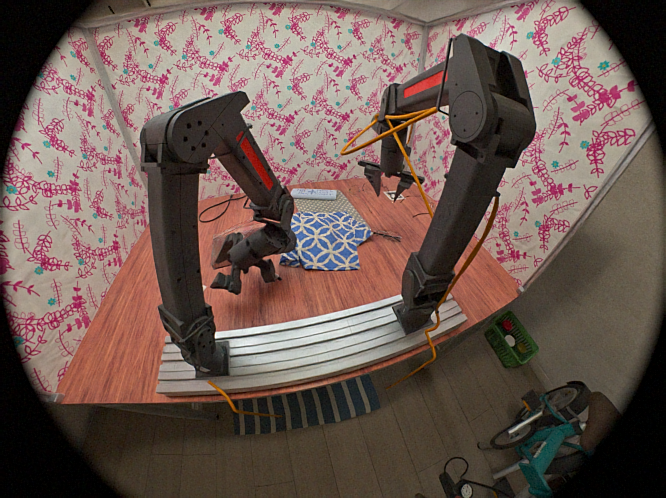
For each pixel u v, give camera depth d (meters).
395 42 0.595
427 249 0.285
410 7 1.302
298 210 0.751
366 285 0.503
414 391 0.901
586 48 0.189
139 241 0.591
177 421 0.671
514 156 0.157
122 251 0.502
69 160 0.300
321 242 0.577
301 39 0.529
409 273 0.320
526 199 0.432
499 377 0.882
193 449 0.589
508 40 0.324
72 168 0.311
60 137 0.269
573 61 0.218
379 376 0.984
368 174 0.488
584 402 0.420
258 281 0.500
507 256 0.524
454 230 0.227
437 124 0.719
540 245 0.406
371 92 0.728
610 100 0.186
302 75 0.623
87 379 0.228
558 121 0.293
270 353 0.331
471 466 0.553
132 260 0.514
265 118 0.694
